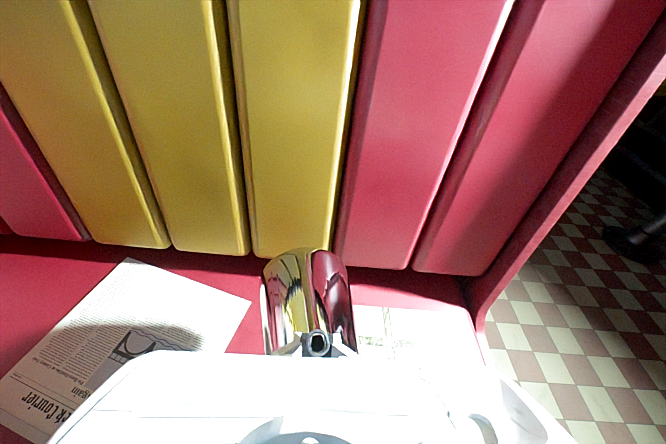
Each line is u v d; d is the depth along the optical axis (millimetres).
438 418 108
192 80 311
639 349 962
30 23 282
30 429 348
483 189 383
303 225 439
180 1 266
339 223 443
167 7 269
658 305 1102
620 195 1650
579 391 851
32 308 464
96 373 399
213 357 140
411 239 448
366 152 357
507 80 297
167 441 90
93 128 352
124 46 292
